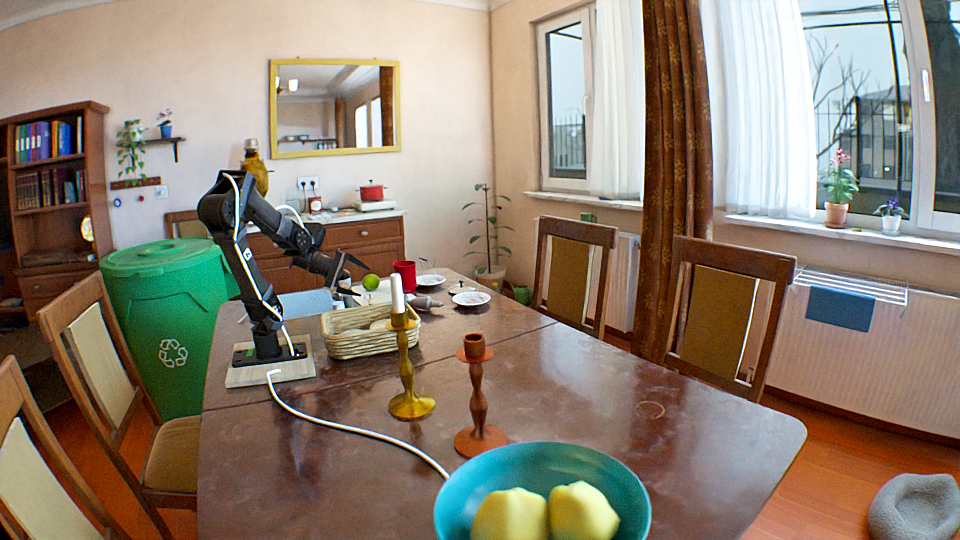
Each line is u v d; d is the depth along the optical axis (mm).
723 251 1007
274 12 2379
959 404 685
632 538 321
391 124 2987
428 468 515
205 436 499
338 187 2820
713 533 339
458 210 3408
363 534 373
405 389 667
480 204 3525
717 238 1884
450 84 3248
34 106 1345
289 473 463
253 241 2125
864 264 1237
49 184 1378
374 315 1016
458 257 3450
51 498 176
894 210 1097
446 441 582
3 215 1148
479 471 443
